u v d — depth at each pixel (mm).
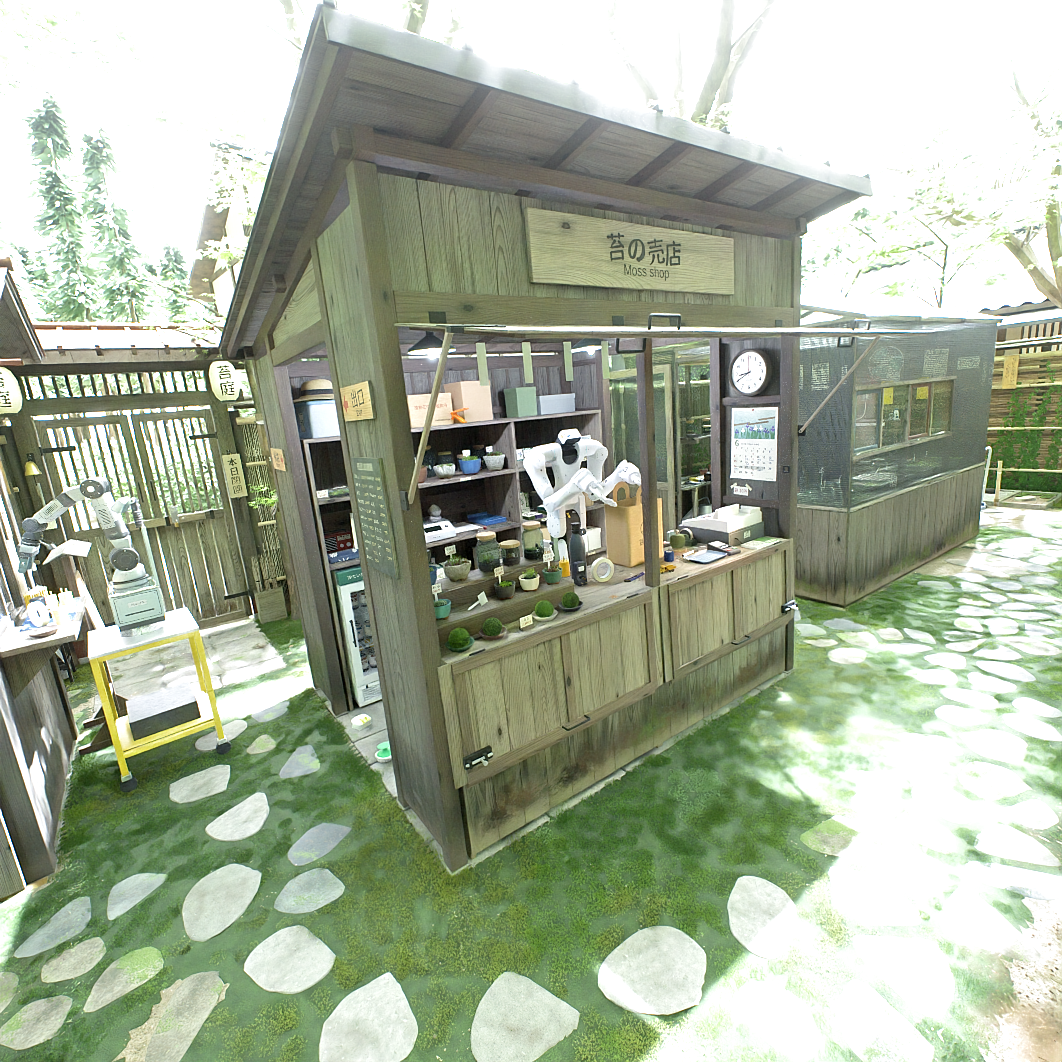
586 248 2073
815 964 1668
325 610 3181
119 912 2071
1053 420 7012
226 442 4772
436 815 2143
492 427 3958
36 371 4033
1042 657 3296
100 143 27053
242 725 3293
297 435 2971
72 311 32955
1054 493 7060
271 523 5057
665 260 2315
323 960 1813
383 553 1997
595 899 1957
